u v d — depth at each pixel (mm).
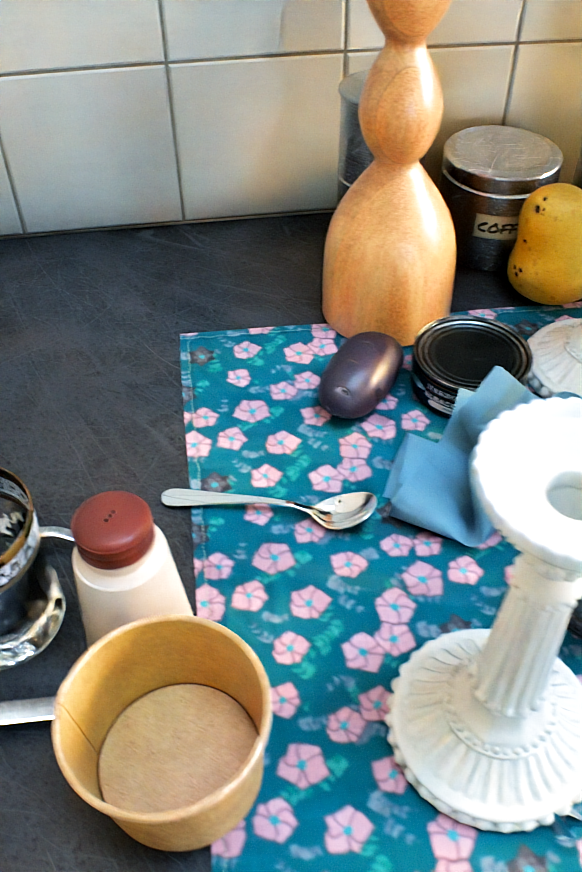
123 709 420
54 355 641
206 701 422
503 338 599
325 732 423
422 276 598
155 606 409
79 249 747
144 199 751
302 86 694
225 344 646
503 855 377
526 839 382
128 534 380
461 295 689
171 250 743
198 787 391
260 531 516
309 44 670
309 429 578
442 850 379
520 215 640
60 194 737
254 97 696
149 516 390
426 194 583
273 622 470
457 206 686
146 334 658
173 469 555
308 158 743
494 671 362
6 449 570
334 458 558
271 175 750
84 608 414
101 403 602
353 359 565
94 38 645
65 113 685
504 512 277
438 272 604
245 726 411
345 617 471
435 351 589
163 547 408
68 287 705
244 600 480
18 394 610
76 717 380
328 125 723
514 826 384
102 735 408
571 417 307
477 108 728
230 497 525
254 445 567
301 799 398
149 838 366
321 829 387
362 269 598
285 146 732
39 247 751
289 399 600
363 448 564
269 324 665
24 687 443
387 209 578
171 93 686
